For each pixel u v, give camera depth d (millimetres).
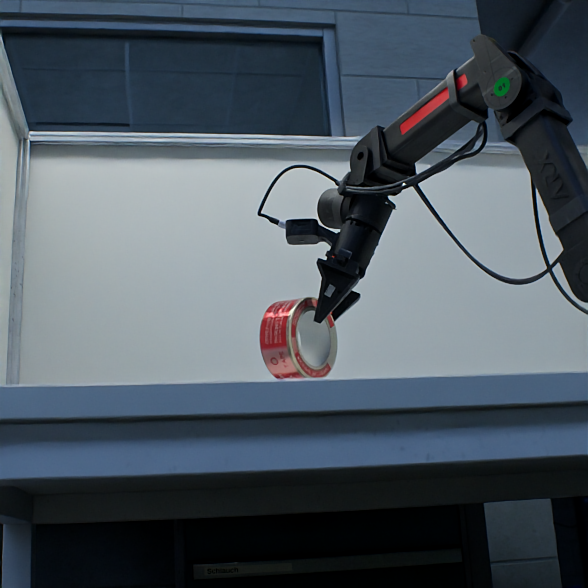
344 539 1535
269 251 1610
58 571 1998
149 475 664
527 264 1688
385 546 1542
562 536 5988
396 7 2683
